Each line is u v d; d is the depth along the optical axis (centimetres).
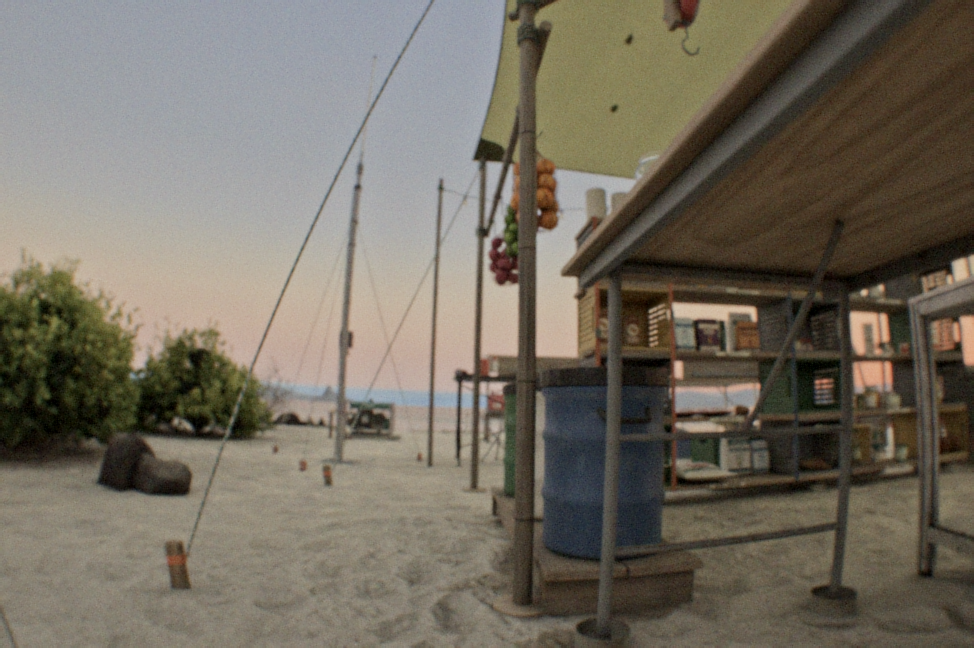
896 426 279.7
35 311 252.3
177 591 99.0
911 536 138.6
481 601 113.6
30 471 200.2
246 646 79.7
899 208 64.0
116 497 181.6
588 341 250.4
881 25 27.1
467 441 699.9
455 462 428.6
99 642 68.9
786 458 261.6
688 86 247.4
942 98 37.9
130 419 305.3
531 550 111.6
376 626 96.1
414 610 106.4
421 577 130.2
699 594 113.8
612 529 89.9
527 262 122.9
